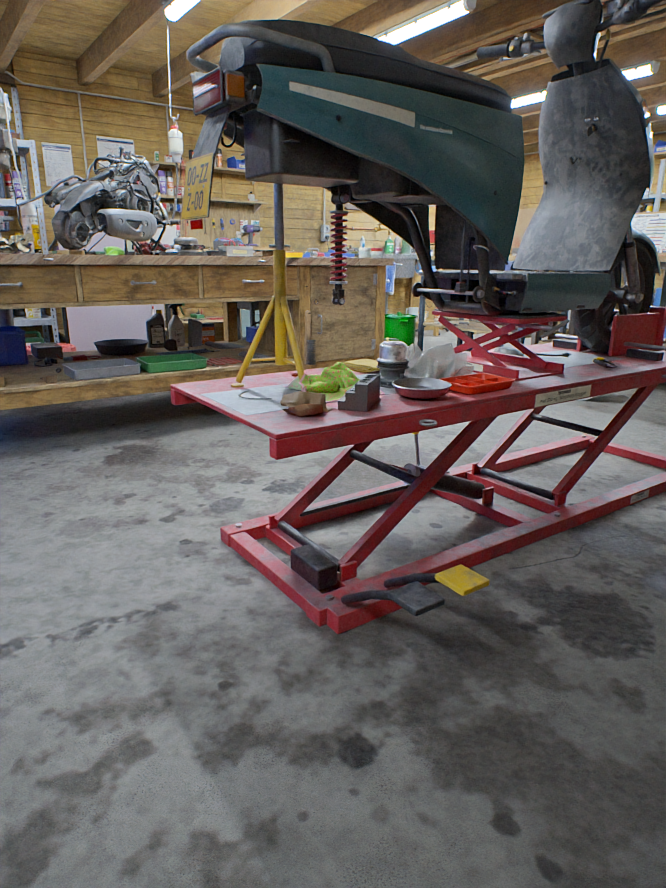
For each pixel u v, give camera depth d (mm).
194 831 919
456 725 1133
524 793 990
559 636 1405
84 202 2776
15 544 1829
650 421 3315
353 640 1383
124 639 1379
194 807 959
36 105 4658
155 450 2735
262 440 2901
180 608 1503
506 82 5005
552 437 2996
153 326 3639
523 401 1633
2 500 2159
